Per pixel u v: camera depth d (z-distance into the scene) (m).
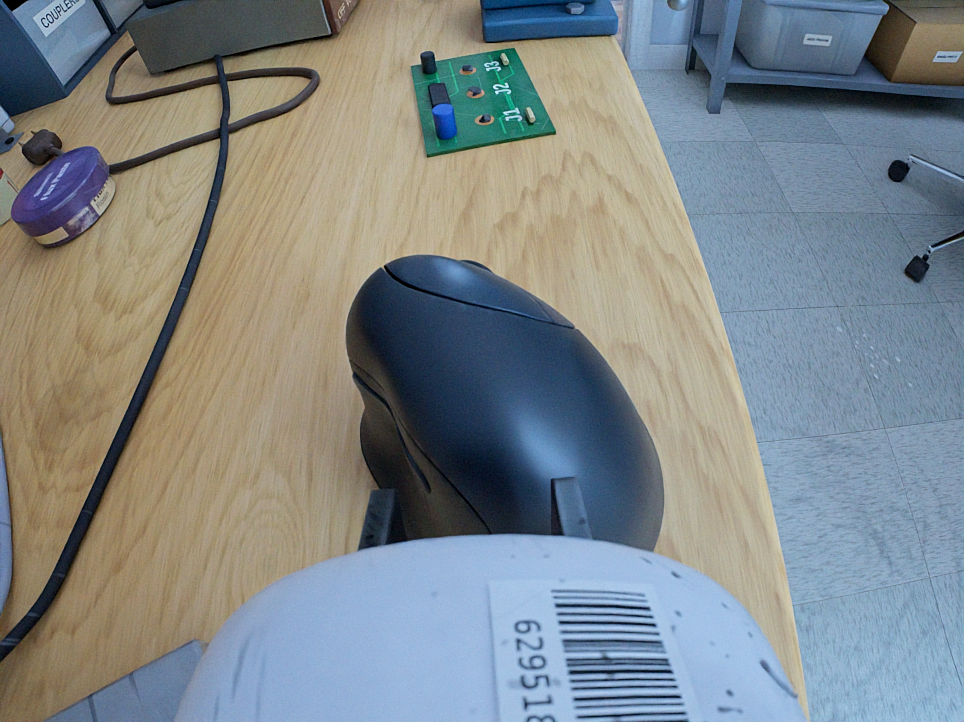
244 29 0.317
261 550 0.155
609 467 0.111
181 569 0.153
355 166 0.246
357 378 0.127
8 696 0.132
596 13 0.285
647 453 0.129
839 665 0.753
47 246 0.247
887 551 0.837
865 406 0.990
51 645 0.141
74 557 0.157
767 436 0.985
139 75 0.355
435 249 0.211
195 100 0.310
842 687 0.733
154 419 0.183
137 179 0.269
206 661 0.053
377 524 0.081
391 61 0.300
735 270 1.200
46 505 0.168
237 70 0.324
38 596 0.150
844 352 1.060
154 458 0.175
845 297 1.133
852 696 0.723
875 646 0.757
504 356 0.105
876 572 0.822
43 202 0.232
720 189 1.346
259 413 0.180
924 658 0.731
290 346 0.194
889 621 0.774
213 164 0.264
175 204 0.250
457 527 0.115
